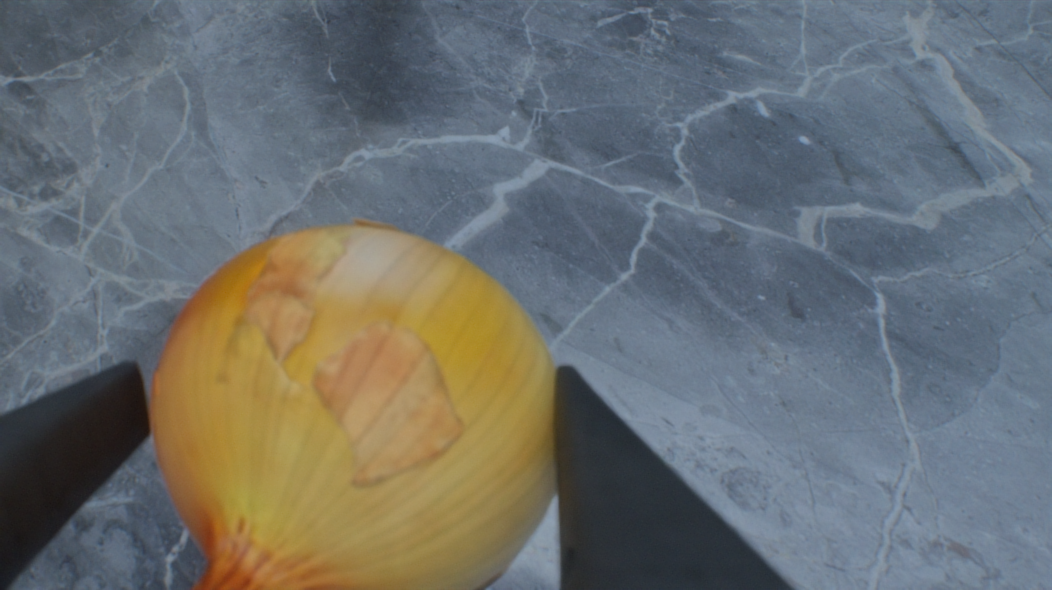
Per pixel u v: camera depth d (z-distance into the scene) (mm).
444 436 122
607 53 478
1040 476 335
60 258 435
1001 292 379
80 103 494
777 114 444
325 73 489
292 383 119
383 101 473
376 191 440
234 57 503
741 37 476
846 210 409
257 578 120
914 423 351
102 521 359
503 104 464
